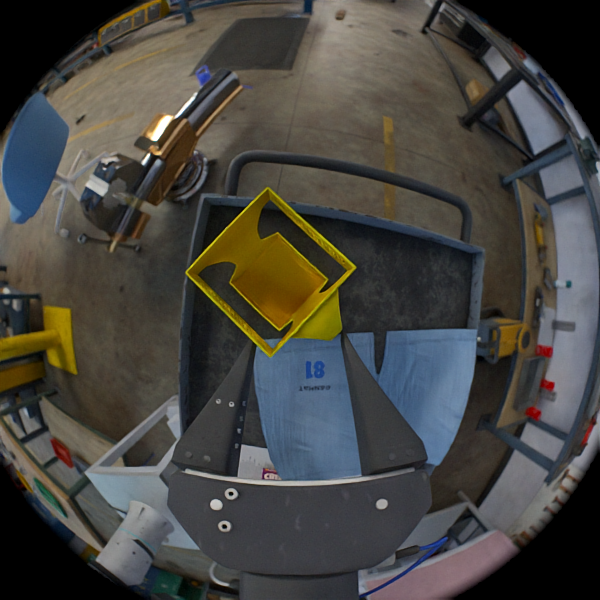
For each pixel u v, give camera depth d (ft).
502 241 4.021
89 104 3.677
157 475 1.183
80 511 1.273
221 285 1.130
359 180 3.928
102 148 3.766
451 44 3.947
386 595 1.160
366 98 3.909
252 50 3.785
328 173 3.914
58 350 3.763
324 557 0.169
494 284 4.023
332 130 3.904
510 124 3.790
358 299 1.145
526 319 3.446
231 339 1.134
